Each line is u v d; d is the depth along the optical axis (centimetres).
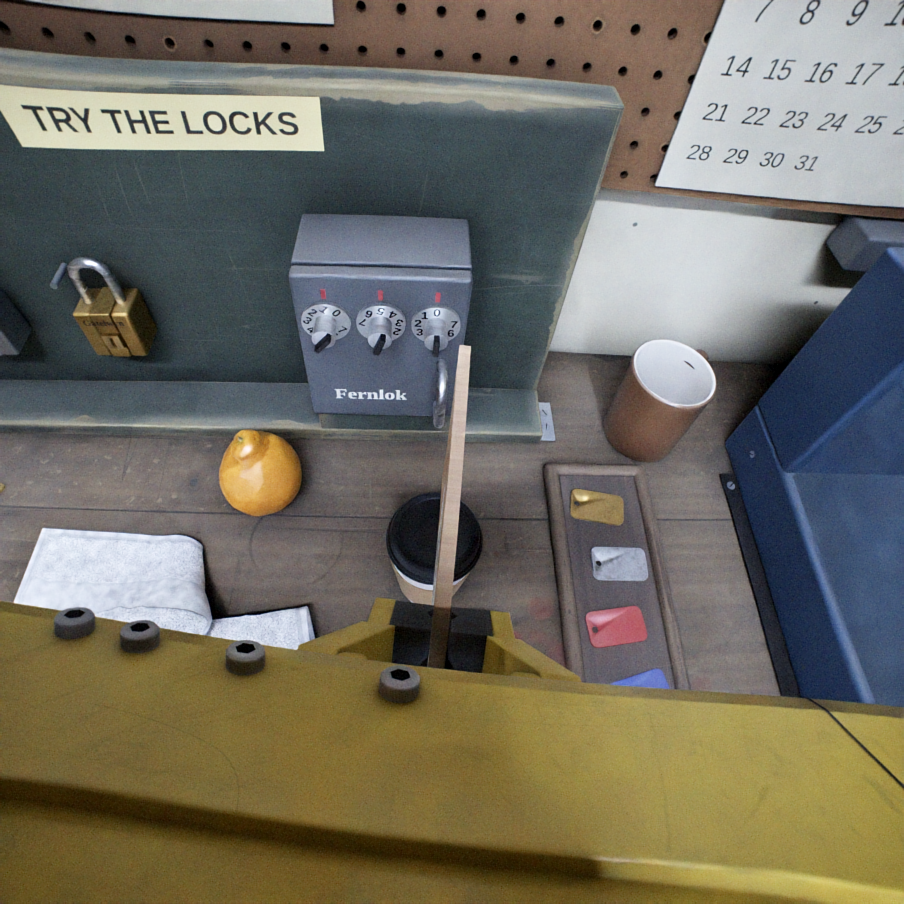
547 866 5.4
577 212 38.9
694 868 5.4
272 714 7.1
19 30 32.6
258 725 6.9
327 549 47.5
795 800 6.4
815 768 7.0
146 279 42.8
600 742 7.3
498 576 47.3
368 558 47.3
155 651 8.2
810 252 50.3
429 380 44.0
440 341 37.4
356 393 45.1
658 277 53.3
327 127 33.2
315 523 48.6
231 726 6.8
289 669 8.3
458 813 5.8
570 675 10.5
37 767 5.6
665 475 53.9
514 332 49.3
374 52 34.2
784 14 32.3
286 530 48.1
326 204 38.0
